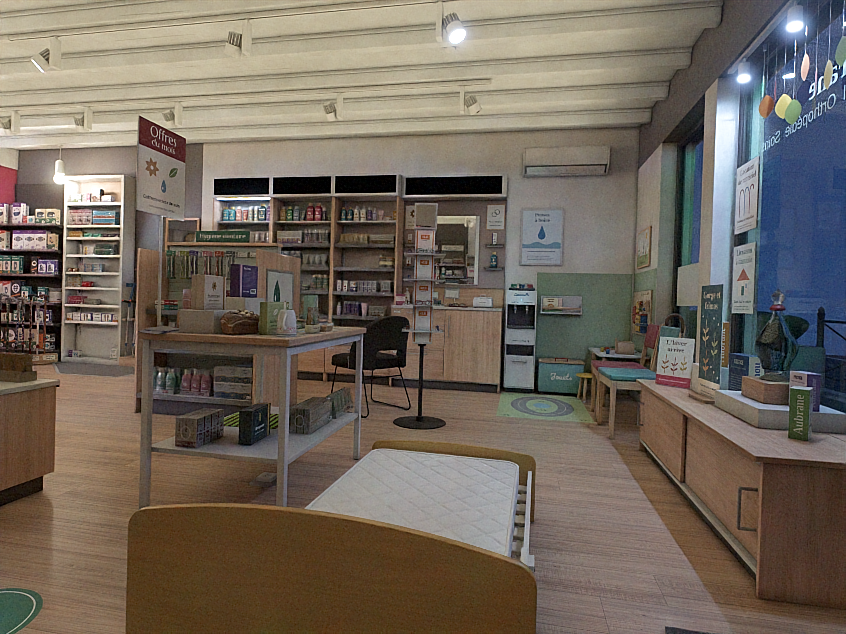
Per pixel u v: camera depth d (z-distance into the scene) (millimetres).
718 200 3195
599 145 5271
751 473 1754
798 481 1605
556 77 4269
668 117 4282
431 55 3954
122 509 2156
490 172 5690
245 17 3216
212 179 6021
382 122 5391
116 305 6656
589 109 4939
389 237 5678
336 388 5248
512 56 3931
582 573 1751
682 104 3905
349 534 829
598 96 4402
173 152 2302
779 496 1616
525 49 3818
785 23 2569
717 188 3195
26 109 4967
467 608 784
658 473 2842
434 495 1737
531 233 5590
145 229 6585
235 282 2509
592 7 3257
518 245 5633
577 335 5511
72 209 6665
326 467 2774
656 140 4655
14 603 1486
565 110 4982
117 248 6648
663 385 3056
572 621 1482
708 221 3272
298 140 6151
